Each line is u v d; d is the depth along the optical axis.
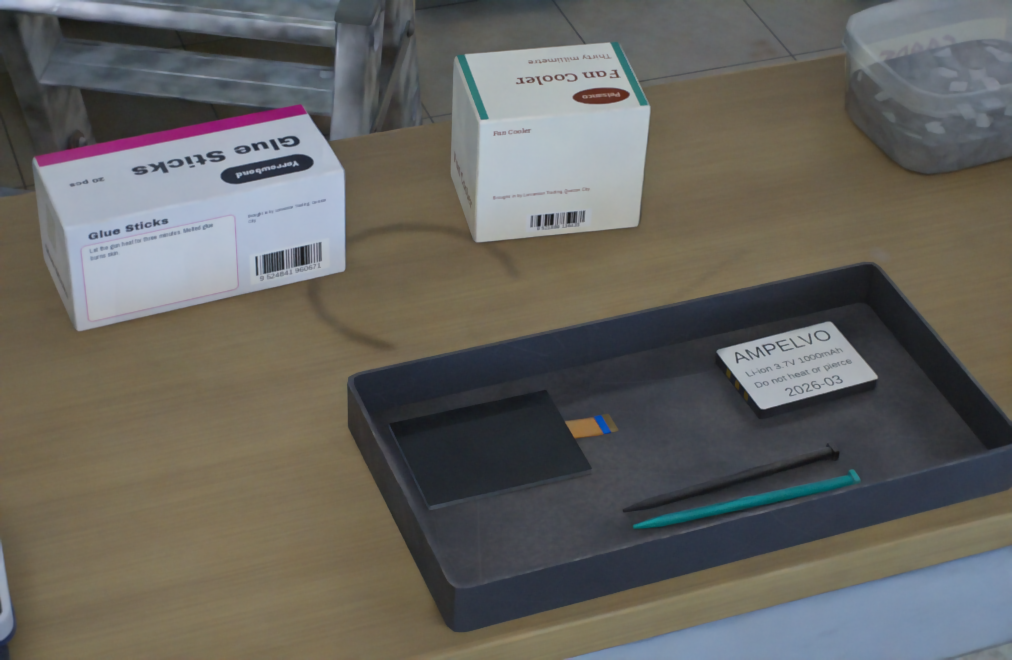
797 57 3.370
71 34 3.330
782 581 0.746
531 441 0.782
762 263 0.879
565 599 0.722
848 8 3.493
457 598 0.703
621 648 0.944
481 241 0.880
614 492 0.766
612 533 0.750
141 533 0.744
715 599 0.739
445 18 3.415
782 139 0.950
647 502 0.757
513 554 0.740
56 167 0.823
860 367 0.818
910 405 0.810
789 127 0.958
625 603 0.728
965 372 0.796
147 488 0.761
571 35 3.391
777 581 0.745
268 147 0.840
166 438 0.782
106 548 0.737
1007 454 0.765
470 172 0.871
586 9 3.455
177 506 0.755
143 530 0.745
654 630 0.737
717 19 3.449
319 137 0.847
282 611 0.718
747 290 0.829
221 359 0.817
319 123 3.169
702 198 0.913
